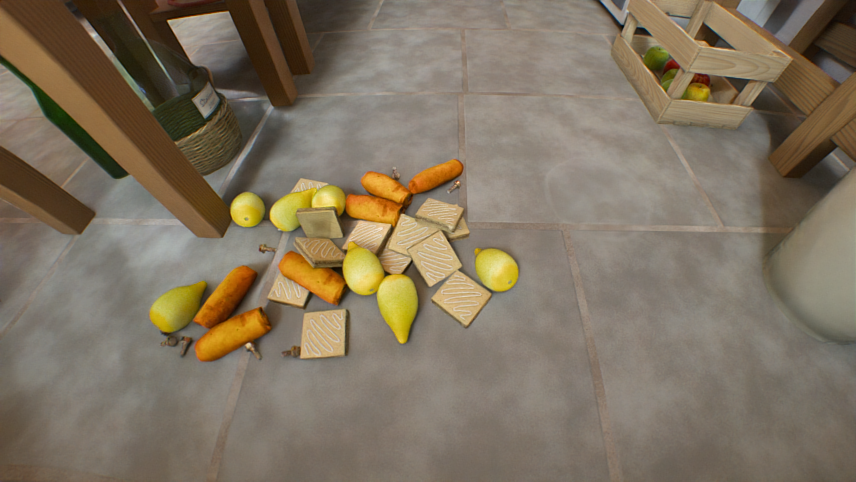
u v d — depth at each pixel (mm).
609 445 360
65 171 682
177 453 352
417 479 346
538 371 416
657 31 696
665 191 602
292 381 411
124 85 340
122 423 368
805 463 326
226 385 405
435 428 378
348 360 428
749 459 335
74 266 516
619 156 662
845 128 498
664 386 396
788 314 437
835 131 511
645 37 881
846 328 367
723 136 710
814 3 840
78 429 360
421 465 354
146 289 490
